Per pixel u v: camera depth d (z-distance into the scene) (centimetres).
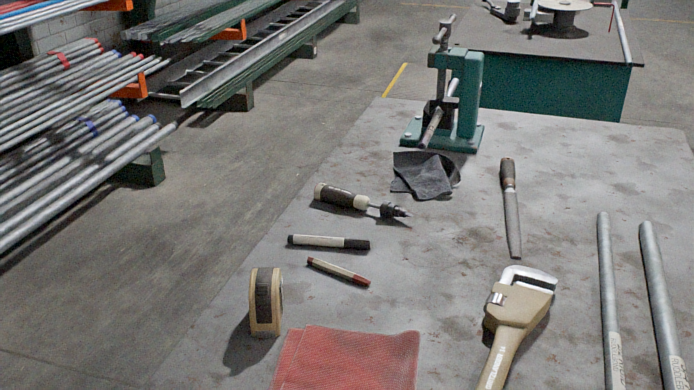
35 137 316.2
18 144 323.3
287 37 500.2
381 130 146.1
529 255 101.1
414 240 105.1
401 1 673.9
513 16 234.1
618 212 112.9
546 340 83.6
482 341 83.5
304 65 476.0
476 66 129.3
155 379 77.7
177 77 411.4
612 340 80.5
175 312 222.7
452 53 130.4
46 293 232.5
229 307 89.9
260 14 571.1
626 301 90.8
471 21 237.7
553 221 110.3
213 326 86.3
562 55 198.4
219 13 409.7
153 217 280.2
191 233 268.5
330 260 100.0
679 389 72.5
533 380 77.4
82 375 196.2
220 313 88.7
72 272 244.0
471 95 132.6
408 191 119.4
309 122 376.9
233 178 313.1
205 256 253.3
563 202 116.1
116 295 231.3
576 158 132.6
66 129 308.4
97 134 324.3
